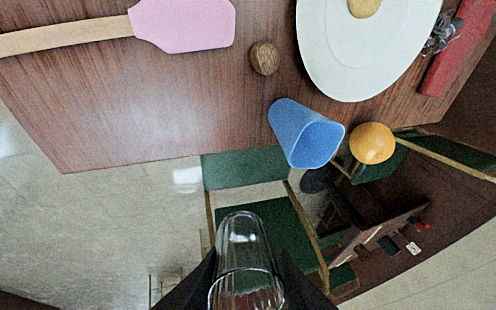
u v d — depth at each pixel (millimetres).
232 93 220
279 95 241
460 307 867
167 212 1395
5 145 726
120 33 141
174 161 1114
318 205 2099
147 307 2943
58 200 1019
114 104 185
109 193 1111
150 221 1407
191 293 91
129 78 174
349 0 175
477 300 787
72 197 1039
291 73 225
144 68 173
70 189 999
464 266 855
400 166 1223
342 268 1669
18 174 832
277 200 739
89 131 193
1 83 135
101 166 225
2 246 1100
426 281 1075
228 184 727
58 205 1041
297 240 615
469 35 264
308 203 1984
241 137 266
